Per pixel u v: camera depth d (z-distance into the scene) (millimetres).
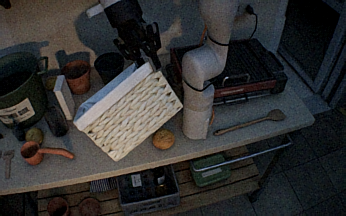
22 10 878
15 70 957
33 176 779
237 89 927
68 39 1036
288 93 1031
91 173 795
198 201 1373
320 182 1637
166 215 1334
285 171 1718
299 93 2248
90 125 575
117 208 1346
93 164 818
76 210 1329
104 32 1062
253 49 1080
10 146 858
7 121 855
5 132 901
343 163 1725
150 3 1023
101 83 1080
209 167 870
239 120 937
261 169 1740
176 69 1029
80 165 814
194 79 684
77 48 1079
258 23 1234
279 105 985
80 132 906
